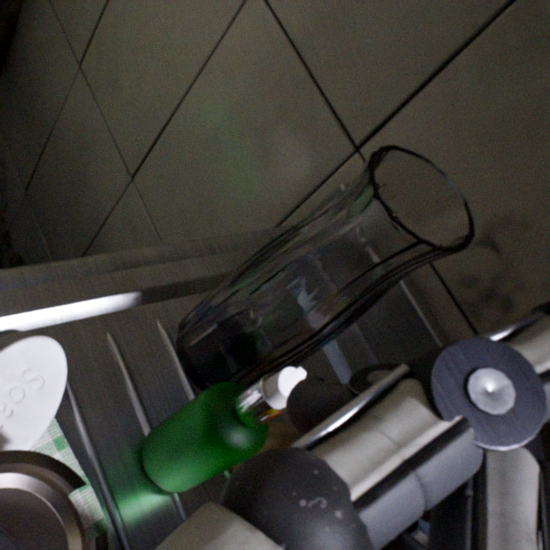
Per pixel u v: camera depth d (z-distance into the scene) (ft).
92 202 3.130
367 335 1.812
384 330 1.763
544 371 0.275
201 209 2.429
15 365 1.256
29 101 3.533
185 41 2.356
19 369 1.256
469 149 1.557
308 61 1.907
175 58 2.419
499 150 1.502
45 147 3.482
